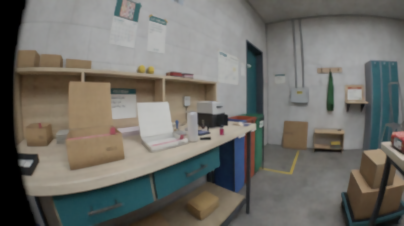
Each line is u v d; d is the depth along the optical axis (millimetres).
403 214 430
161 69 1273
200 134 997
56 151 241
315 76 3338
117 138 464
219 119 1306
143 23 1057
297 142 3492
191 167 755
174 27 1384
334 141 2999
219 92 2112
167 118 926
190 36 1597
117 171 377
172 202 1306
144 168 480
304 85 3498
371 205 728
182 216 1100
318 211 1299
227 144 1768
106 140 412
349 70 2841
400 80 1938
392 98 1872
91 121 467
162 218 926
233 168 1692
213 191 1568
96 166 345
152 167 515
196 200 1240
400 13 1562
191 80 1380
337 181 1769
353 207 915
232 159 1730
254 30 3277
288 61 3716
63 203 127
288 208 1477
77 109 395
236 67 2539
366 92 2552
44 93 245
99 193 298
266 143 4016
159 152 639
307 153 3110
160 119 878
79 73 502
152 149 624
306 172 2270
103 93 572
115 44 834
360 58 2655
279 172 2407
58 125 369
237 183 1790
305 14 3263
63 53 405
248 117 2351
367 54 2533
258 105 3794
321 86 3258
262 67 3727
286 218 1320
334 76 3068
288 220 1283
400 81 1939
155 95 1170
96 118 500
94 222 238
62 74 396
